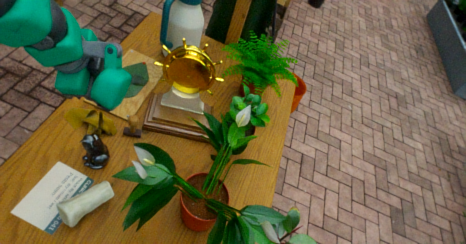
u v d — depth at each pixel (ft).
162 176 2.051
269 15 4.123
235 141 2.433
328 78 10.024
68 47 1.500
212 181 2.383
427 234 7.267
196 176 2.466
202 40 4.076
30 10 1.270
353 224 6.809
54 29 1.408
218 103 3.453
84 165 2.546
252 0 4.032
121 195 2.497
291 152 7.573
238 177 2.931
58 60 1.559
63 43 1.480
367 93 10.160
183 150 2.935
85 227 2.273
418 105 10.628
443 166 8.984
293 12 12.120
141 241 2.327
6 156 5.510
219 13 4.197
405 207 7.569
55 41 1.452
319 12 12.800
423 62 12.801
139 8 9.336
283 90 3.934
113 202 2.444
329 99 9.347
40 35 1.360
